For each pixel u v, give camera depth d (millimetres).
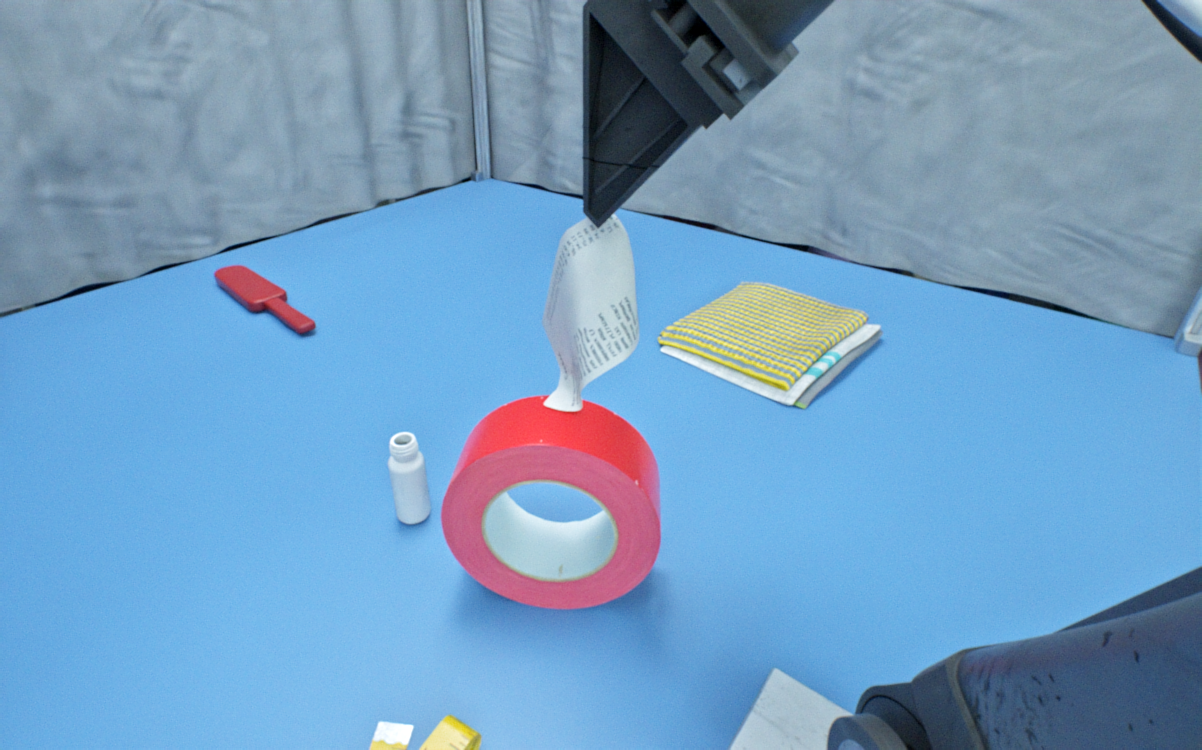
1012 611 408
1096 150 718
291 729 343
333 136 1041
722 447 551
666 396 618
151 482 511
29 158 754
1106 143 710
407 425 577
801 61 865
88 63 764
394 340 713
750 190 979
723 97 223
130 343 706
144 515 480
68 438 560
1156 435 567
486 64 1203
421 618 403
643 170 295
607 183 298
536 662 377
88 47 760
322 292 823
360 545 455
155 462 532
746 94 232
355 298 807
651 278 863
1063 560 444
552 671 372
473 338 718
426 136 1192
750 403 609
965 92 769
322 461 534
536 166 1243
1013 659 152
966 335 726
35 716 349
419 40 1114
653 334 727
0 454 541
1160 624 117
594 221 313
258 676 369
